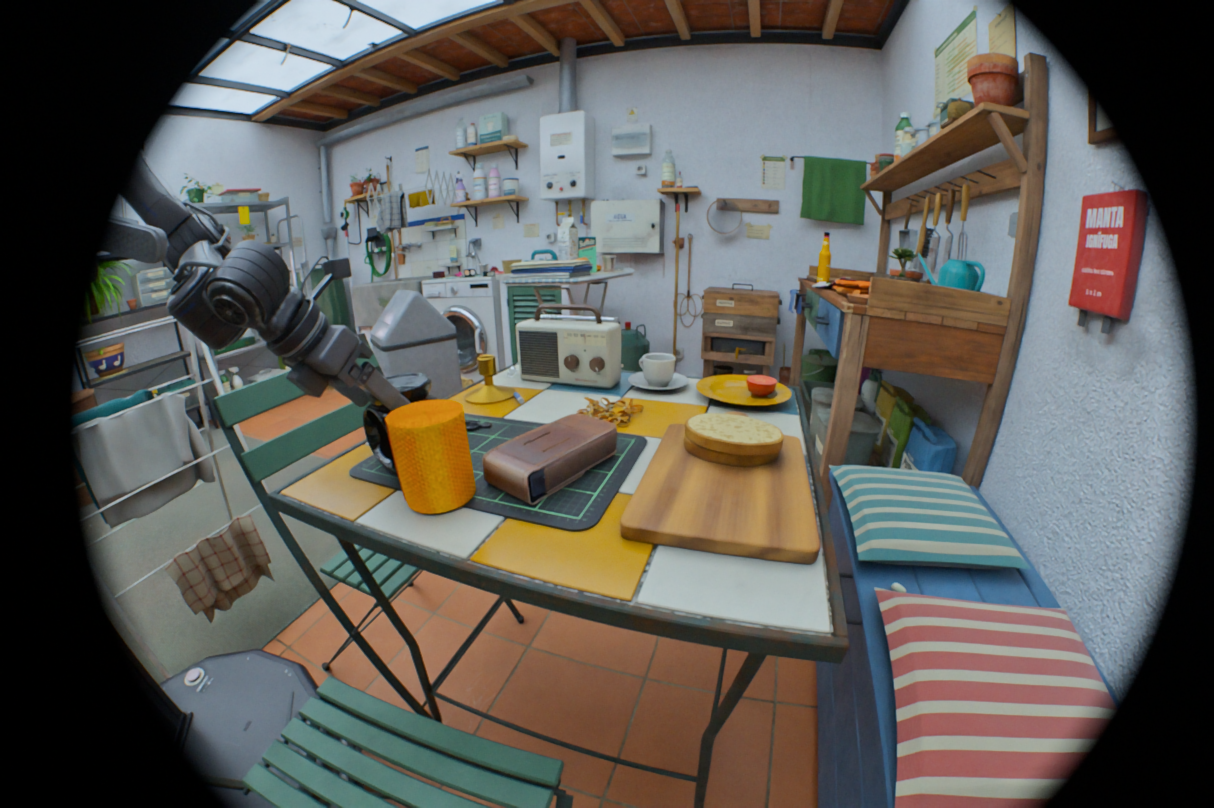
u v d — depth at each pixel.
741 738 0.821
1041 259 0.771
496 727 0.838
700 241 2.672
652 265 2.818
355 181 3.184
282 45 1.562
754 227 2.541
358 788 0.346
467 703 0.889
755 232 2.550
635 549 0.390
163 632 0.859
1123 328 0.516
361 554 0.740
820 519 0.429
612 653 1.064
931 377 1.482
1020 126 0.722
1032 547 0.746
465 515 0.433
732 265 2.673
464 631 1.105
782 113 2.219
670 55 2.243
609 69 2.372
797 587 0.337
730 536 0.378
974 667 0.422
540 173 2.581
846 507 0.918
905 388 1.772
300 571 1.241
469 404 0.751
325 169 3.116
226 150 2.249
